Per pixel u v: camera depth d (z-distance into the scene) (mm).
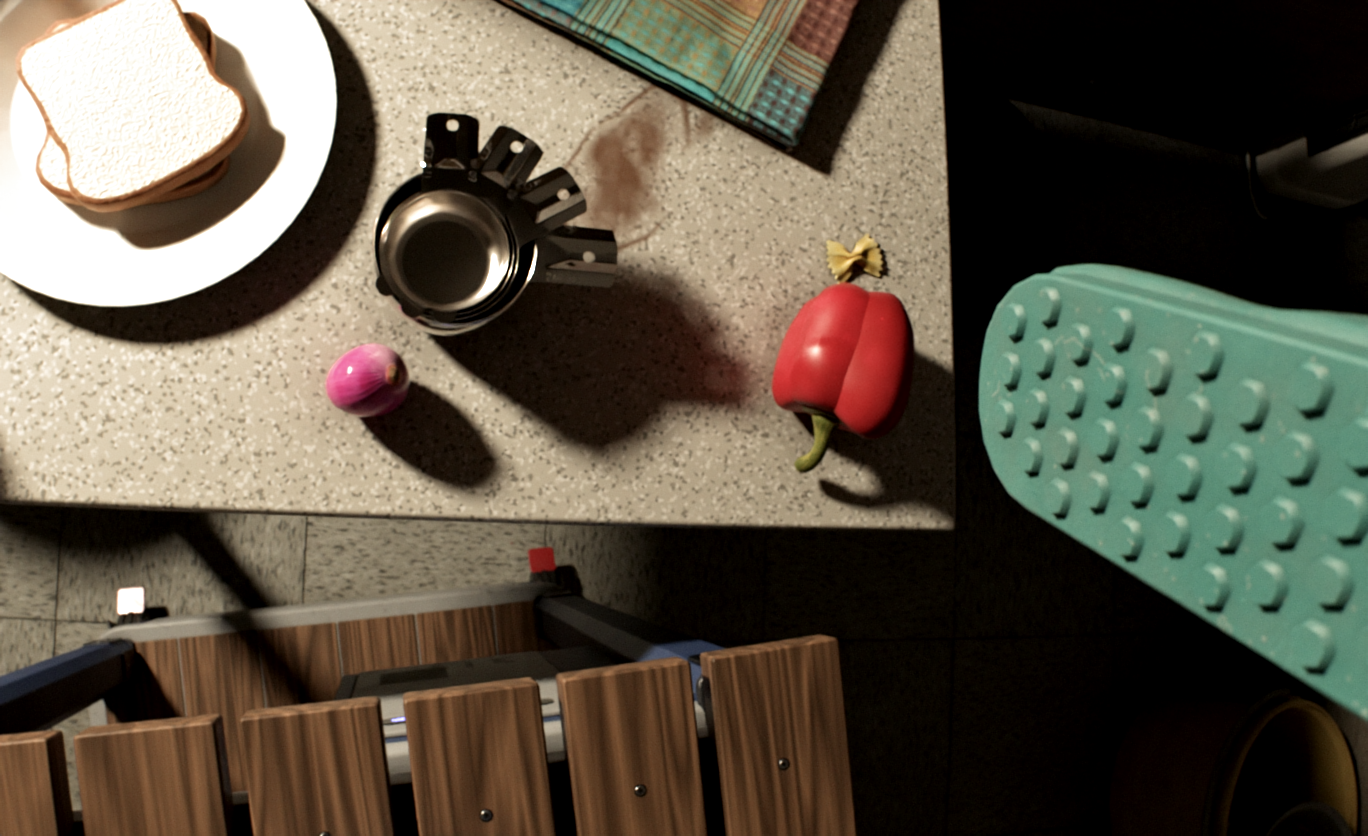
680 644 602
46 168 460
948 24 1310
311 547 1187
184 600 1140
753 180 581
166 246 479
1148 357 64
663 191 565
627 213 557
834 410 523
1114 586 1501
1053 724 1447
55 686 734
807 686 456
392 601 1057
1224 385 58
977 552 1436
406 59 531
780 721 451
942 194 616
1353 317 55
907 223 607
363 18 526
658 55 553
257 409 494
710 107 575
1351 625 50
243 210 488
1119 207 1572
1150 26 1265
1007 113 986
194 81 471
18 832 359
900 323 522
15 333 463
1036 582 1460
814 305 532
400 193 481
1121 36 1300
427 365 520
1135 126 1600
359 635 1042
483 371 528
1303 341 52
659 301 558
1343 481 50
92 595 1110
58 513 1108
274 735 391
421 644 1059
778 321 577
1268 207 1670
